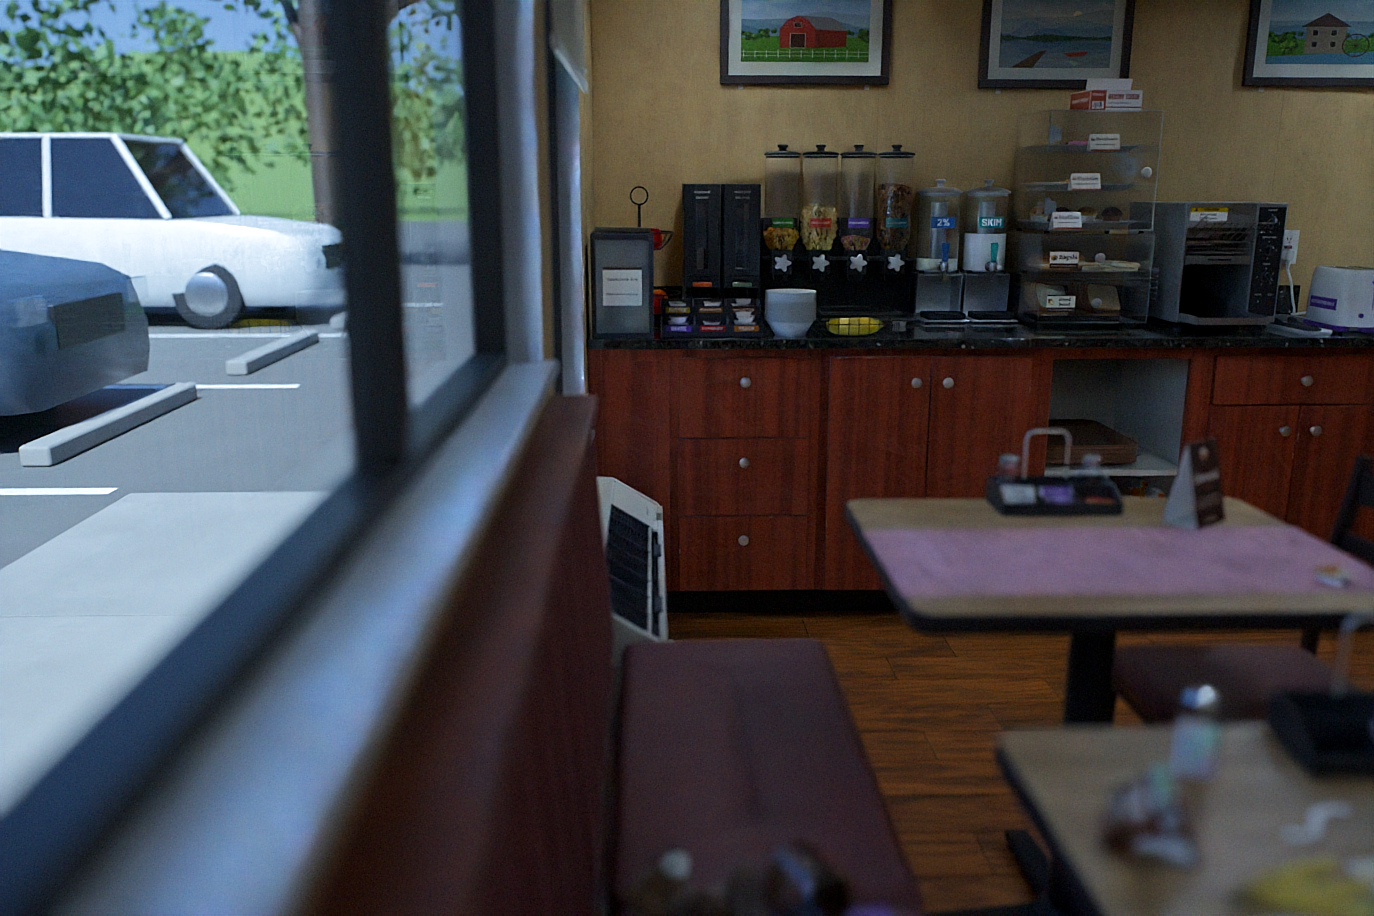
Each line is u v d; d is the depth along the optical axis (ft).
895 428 11.199
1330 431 11.345
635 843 5.020
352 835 2.221
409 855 2.155
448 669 2.985
